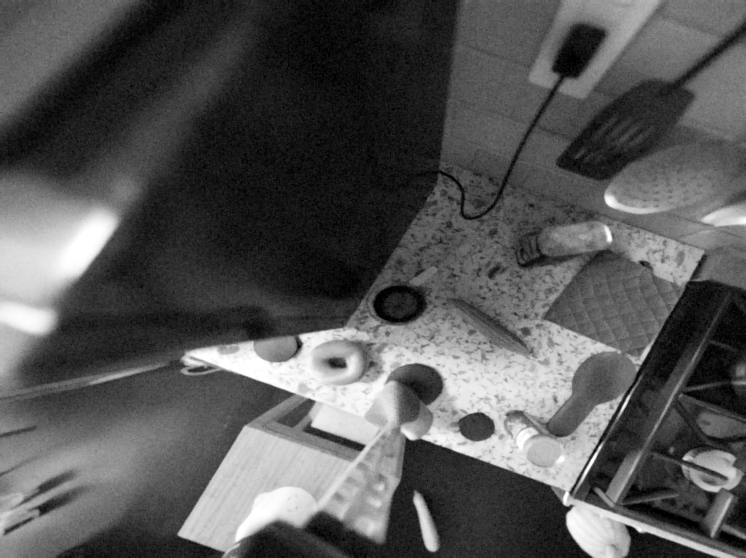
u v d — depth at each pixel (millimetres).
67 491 1209
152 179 66
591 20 165
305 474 531
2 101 60
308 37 80
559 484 344
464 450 346
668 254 364
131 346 86
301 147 103
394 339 355
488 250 363
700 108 196
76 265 63
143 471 1216
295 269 149
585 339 356
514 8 176
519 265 356
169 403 1236
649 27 162
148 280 78
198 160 72
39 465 1216
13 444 1221
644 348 346
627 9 156
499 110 257
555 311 348
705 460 351
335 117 110
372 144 148
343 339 355
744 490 356
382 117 142
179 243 80
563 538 1206
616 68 189
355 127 126
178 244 80
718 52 138
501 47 202
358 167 149
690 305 356
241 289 117
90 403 1234
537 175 330
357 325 356
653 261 363
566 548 1204
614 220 367
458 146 328
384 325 356
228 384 1242
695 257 364
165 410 1234
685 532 309
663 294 351
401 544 1201
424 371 342
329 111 105
